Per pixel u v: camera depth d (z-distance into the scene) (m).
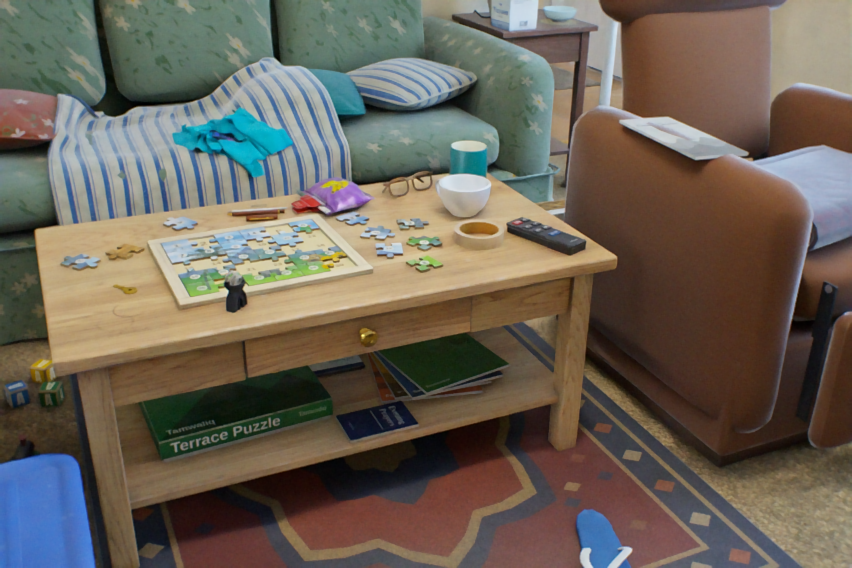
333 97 2.516
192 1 2.618
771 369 1.697
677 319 1.820
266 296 1.520
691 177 1.730
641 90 2.082
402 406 1.779
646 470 1.830
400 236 1.764
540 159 2.693
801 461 1.873
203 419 1.655
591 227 2.048
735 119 2.177
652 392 1.964
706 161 1.717
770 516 1.716
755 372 1.696
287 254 1.668
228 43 2.691
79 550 1.187
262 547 1.614
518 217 1.864
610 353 2.092
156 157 2.272
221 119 2.375
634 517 1.700
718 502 1.743
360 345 1.573
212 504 1.718
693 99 2.109
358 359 1.943
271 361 1.512
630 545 1.631
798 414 1.804
